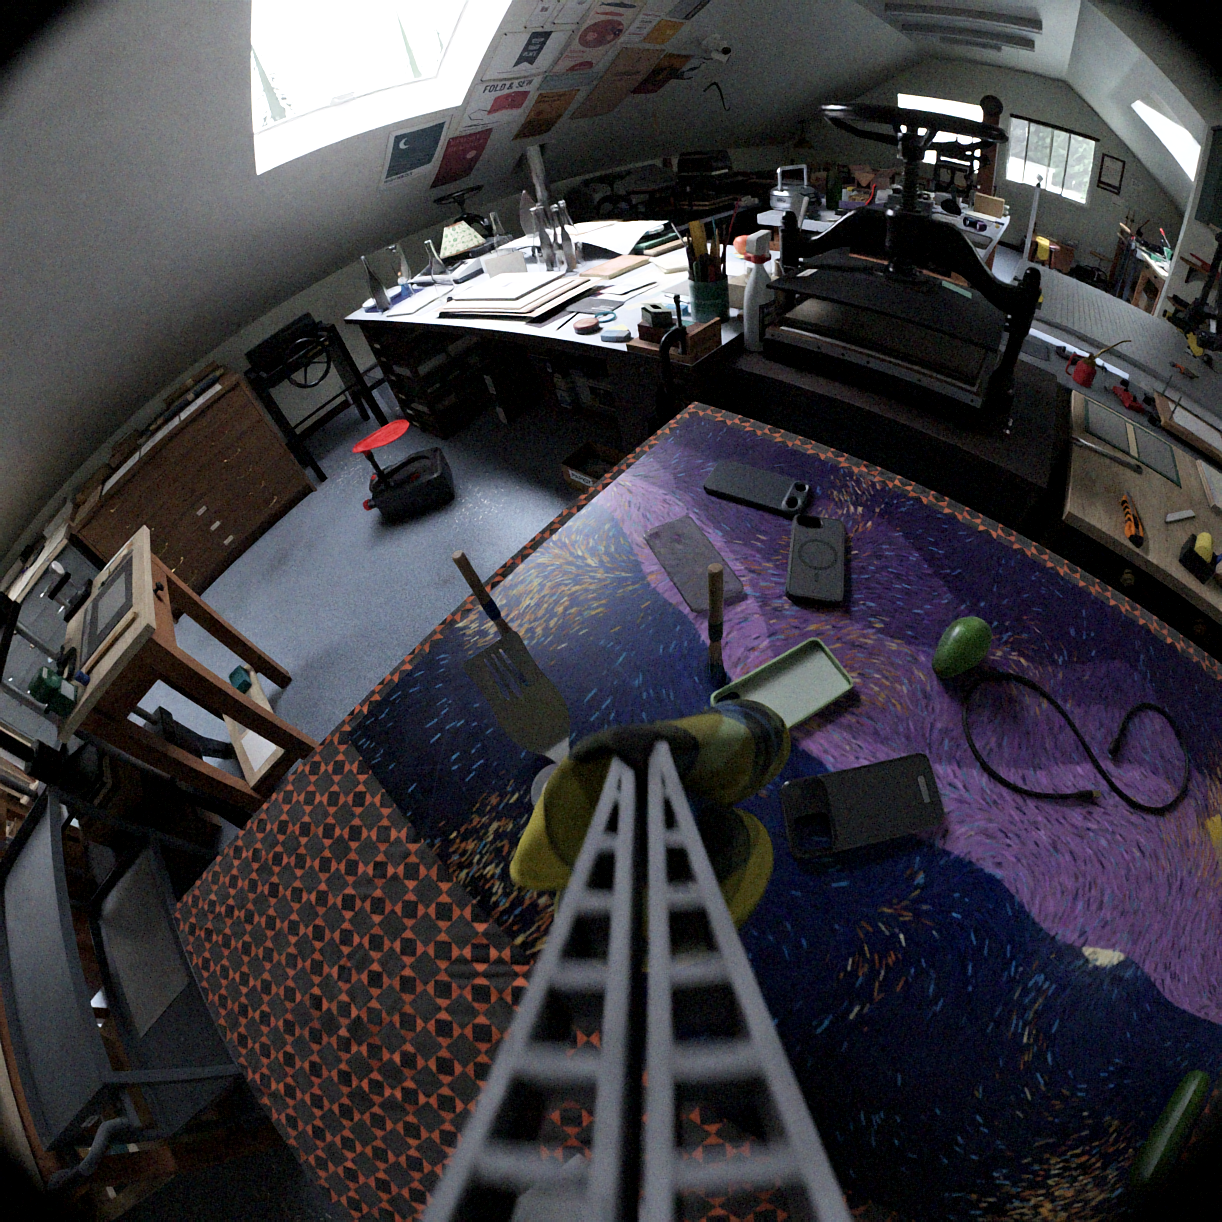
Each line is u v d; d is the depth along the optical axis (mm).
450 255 1898
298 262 2183
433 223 2892
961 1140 194
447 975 395
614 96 2262
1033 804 371
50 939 414
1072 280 1312
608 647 595
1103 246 2958
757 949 369
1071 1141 138
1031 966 278
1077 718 404
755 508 687
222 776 1158
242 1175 577
